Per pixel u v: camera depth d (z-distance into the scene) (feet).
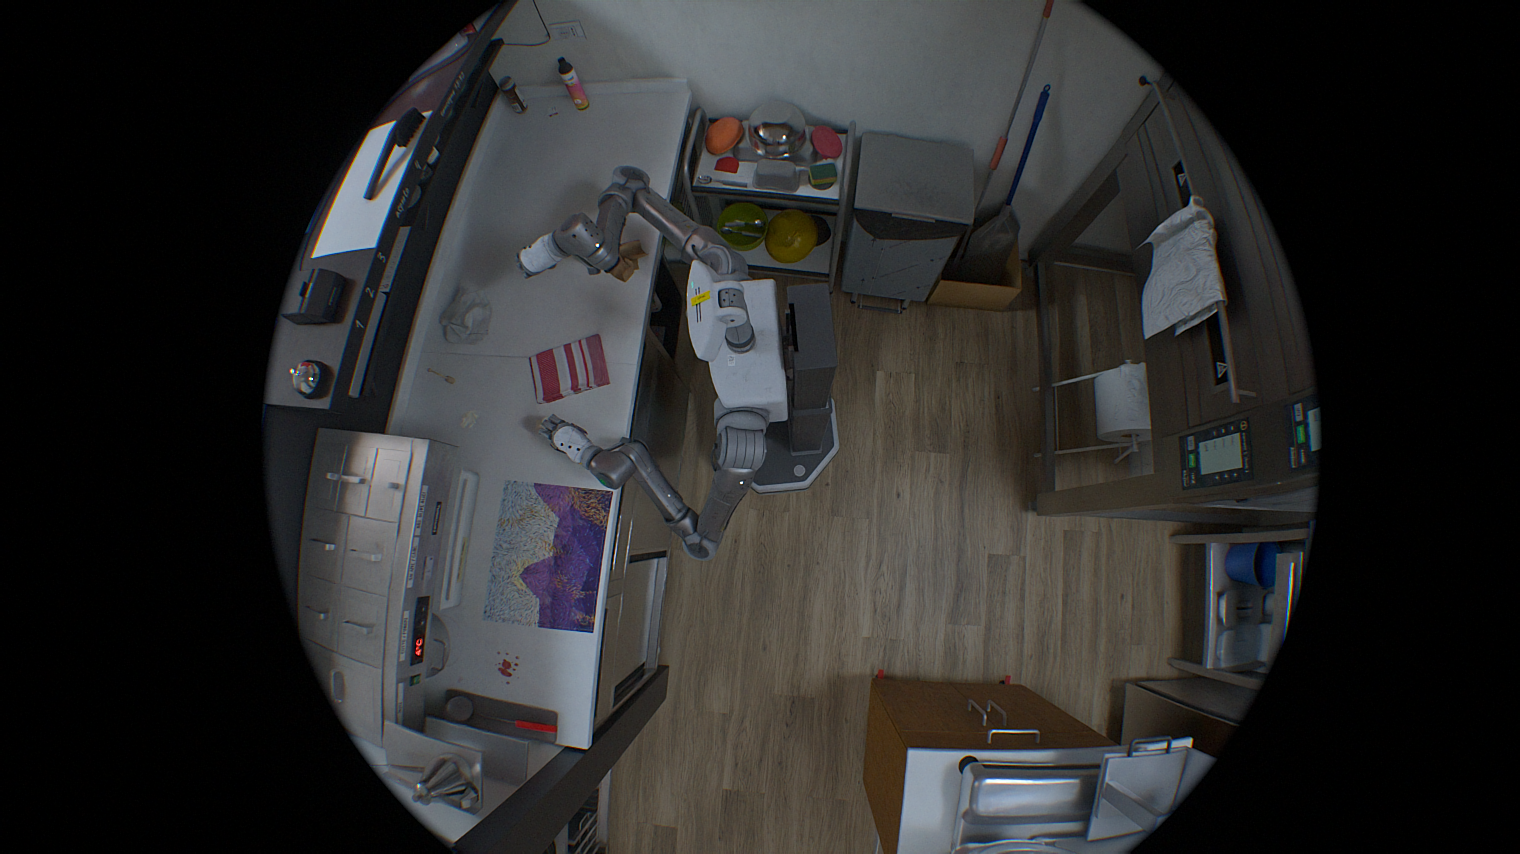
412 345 4.425
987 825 3.619
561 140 5.060
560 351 4.494
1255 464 2.985
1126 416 5.787
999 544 7.038
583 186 4.920
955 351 7.638
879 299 7.822
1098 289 7.864
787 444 6.493
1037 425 7.392
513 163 5.010
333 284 2.789
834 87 5.072
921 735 4.401
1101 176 5.375
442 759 2.612
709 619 6.855
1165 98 3.953
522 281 4.698
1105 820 3.290
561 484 4.287
